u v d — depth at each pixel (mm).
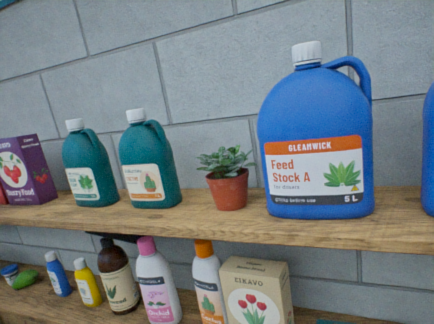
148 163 641
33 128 989
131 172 667
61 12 794
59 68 860
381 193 568
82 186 748
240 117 687
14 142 816
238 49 640
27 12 840
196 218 587
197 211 624
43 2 807
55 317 893
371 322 697
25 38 875
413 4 501
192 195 736
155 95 760
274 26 597
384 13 520
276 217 535
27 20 850
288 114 462
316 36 573
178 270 928
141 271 746
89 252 1084
